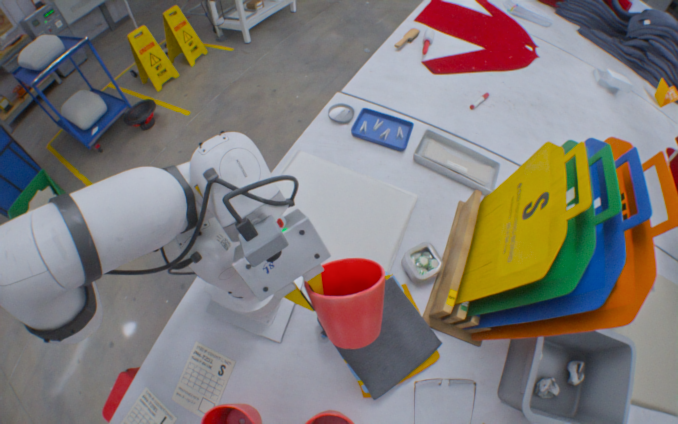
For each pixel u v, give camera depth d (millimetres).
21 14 1874
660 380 427
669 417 375
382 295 338
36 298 146
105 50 2930
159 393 472
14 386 1036
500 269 394
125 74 2536
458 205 681
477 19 1251
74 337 201
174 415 452
